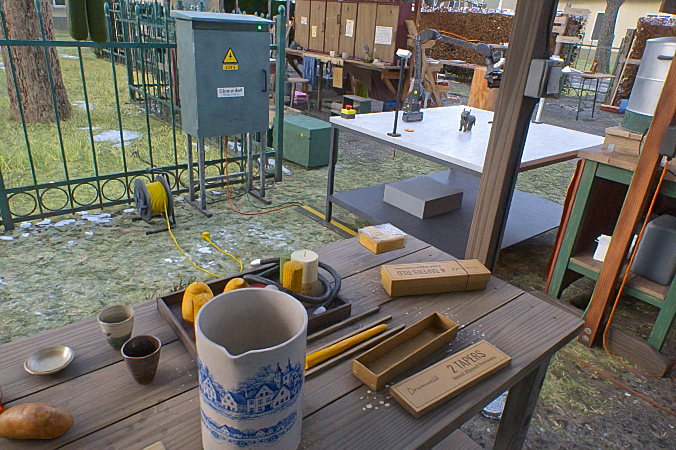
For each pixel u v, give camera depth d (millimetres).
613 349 2296
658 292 2138
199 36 2967
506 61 1102
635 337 2222
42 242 2898
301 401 679
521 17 1054
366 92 8615
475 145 2714
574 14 9745
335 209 3723
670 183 2004
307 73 7177
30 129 5189
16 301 2334
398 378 871
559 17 9969
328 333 978
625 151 2207
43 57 5270
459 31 12168
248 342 742
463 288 1166
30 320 2208
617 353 2285
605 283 2192
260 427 628
